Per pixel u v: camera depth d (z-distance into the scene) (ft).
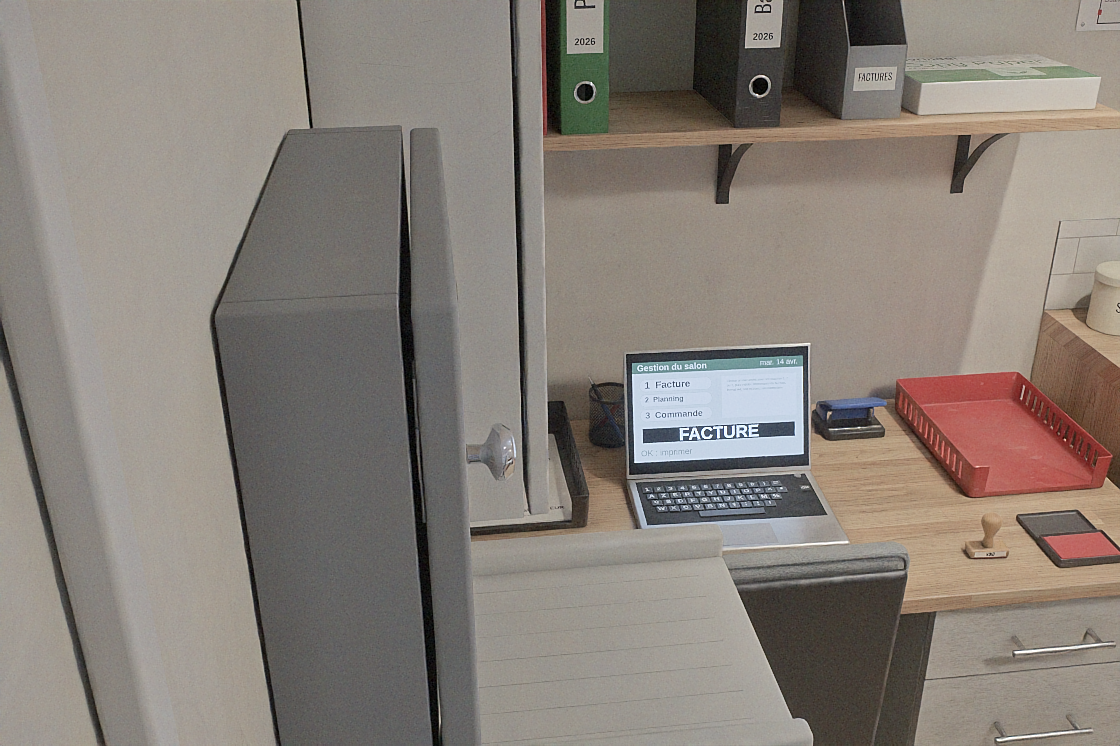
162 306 1.020
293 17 2.226
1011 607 5.839
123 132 0.924
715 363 6.443
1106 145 6.976
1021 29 6.594
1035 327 7.477
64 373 0.643
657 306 7.077
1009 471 6.626
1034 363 7.569
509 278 2.605
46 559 0.689
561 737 3.611
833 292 7.184
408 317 2.117
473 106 2.425
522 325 2.718
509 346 2.679
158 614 0.941
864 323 7.307
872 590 5.022
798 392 6.504
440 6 2.328
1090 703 6.211
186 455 1.078
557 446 6.945
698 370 6.440
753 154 6.725
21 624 0.643
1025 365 7.595
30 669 0.652
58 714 0.692
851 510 6.289
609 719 3.682
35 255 0.612
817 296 7.182
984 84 5.837
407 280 2.085
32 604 0.661
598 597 4.267
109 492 0.693
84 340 0.663
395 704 1.476
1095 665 6.091
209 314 1.229
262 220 1.514
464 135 2.450
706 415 6.479
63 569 0.700
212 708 1.122
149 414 0.952
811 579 4.973
